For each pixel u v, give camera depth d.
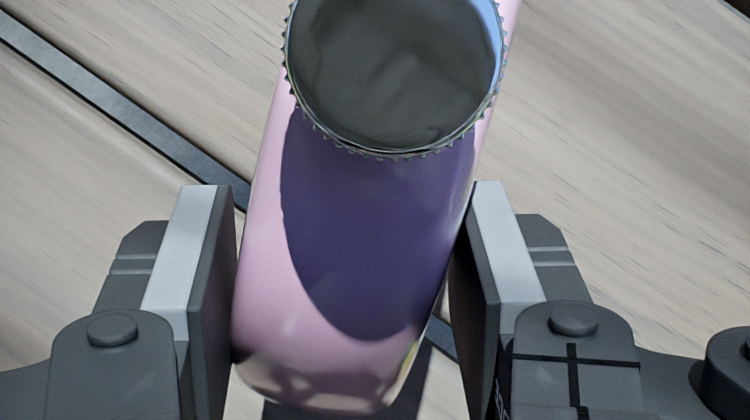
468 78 0.096
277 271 0.119
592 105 0.209
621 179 0.210
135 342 0.104
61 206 0.210
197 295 0.114
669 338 0.211
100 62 0.209
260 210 0.117
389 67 0.095
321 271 0.118
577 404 0.094
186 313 0.112
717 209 0.210
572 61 0.209
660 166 0.209
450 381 0.212
